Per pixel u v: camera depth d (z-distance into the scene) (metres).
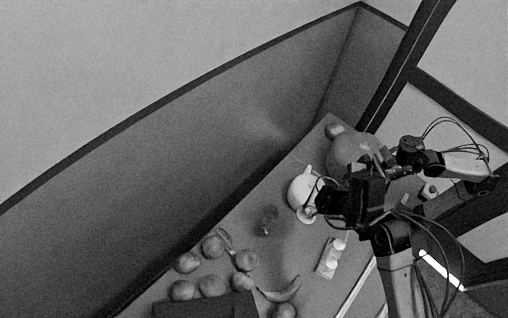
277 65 1.025
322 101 1.784
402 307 0.427
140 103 0.646
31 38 0.361
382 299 0.900
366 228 0.527
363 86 1.497
